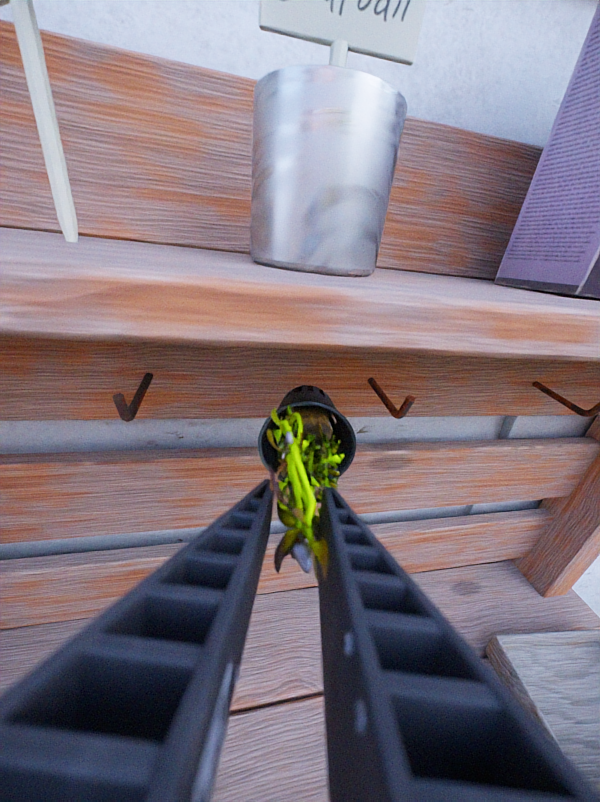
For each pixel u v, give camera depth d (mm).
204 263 115
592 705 339
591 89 150
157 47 176
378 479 327
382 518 422
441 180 210
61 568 299
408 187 208
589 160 152
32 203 175
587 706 338
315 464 134
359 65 198
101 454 262
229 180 187
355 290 93
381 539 377
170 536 360
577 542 406
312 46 190
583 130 153
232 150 181
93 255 98
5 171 166
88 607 331
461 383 288
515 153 211
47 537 278
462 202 220
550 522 438
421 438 369
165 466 267
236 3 176
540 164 173
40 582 301
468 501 377
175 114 169
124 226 188
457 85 213
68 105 159
